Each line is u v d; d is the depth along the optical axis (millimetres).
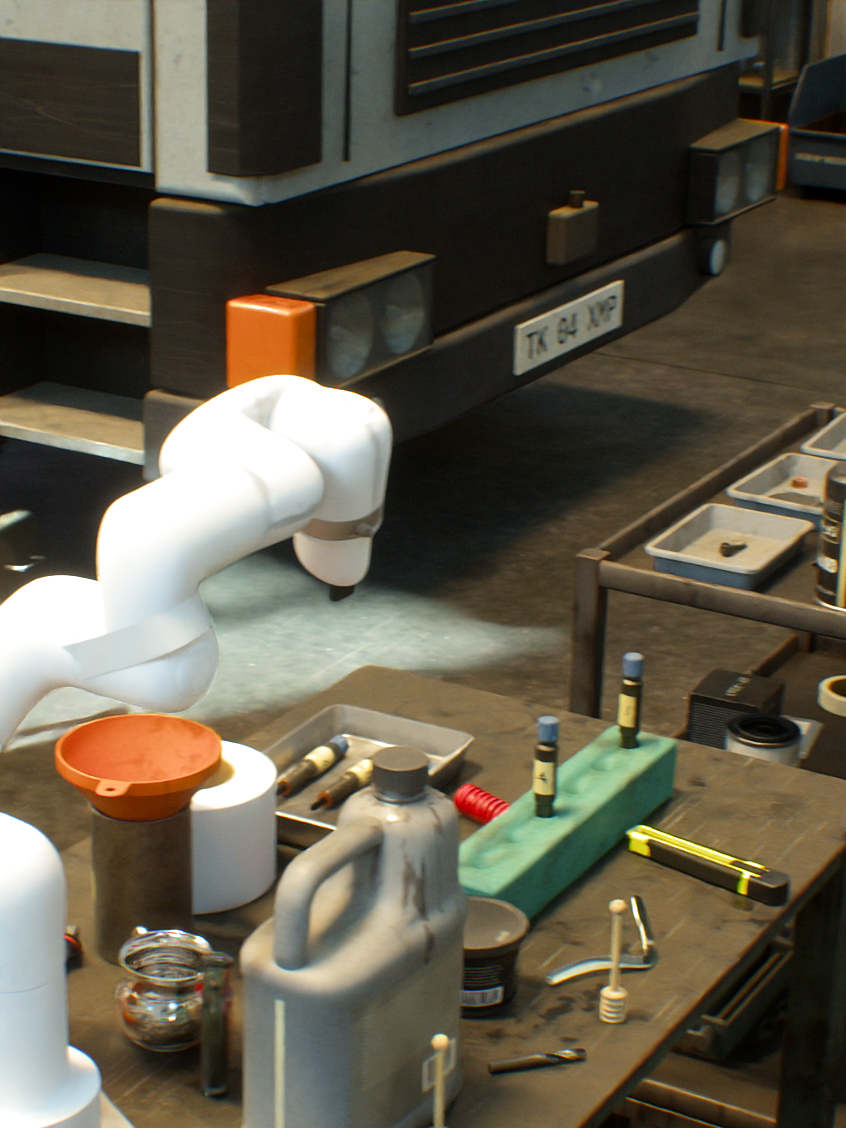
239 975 2079
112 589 1722
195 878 2166
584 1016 2021
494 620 5190
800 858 2294
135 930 2003
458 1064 1886
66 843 4188
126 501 1721
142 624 1719
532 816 2234
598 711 3049
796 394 6836
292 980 1729
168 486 1737
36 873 1654
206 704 4755
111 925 2081
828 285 8060
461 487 6024
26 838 1663
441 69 4864
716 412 6659
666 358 7173
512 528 5743
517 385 5375
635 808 2336
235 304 4517
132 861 2051
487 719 2591
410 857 1784
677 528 3056
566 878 2223
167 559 1706
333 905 1791
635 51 5630
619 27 5527
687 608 5269
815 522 3146
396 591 5345
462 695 2650
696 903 2208
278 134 4394
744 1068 3232
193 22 4361
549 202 5364
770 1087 3188
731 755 2511
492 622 5179
